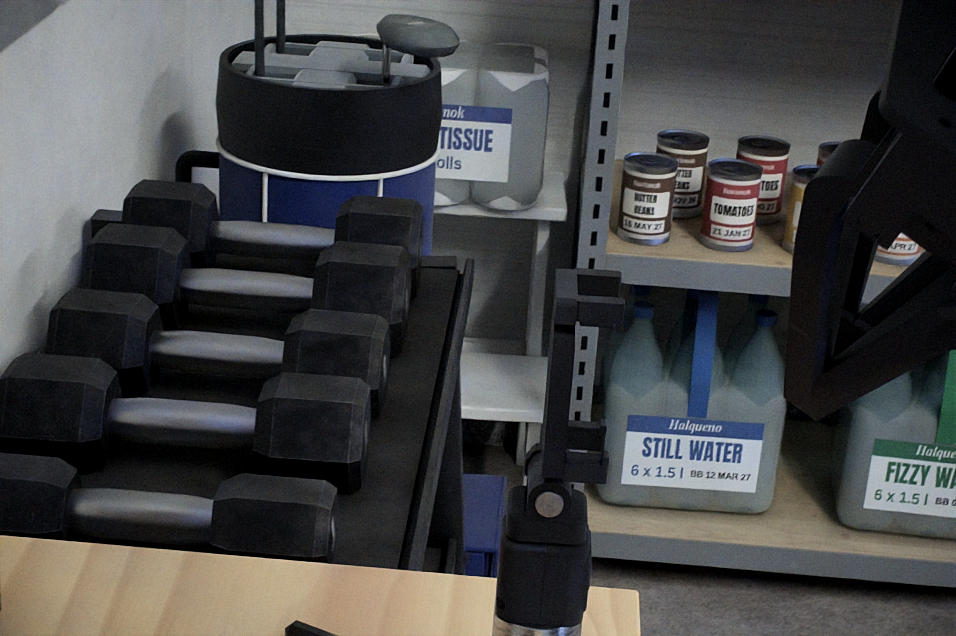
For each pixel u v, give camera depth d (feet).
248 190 5.929
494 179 8.252
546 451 1.633
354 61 6.107
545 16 8.715
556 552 1.681
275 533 3.553
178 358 4.341
